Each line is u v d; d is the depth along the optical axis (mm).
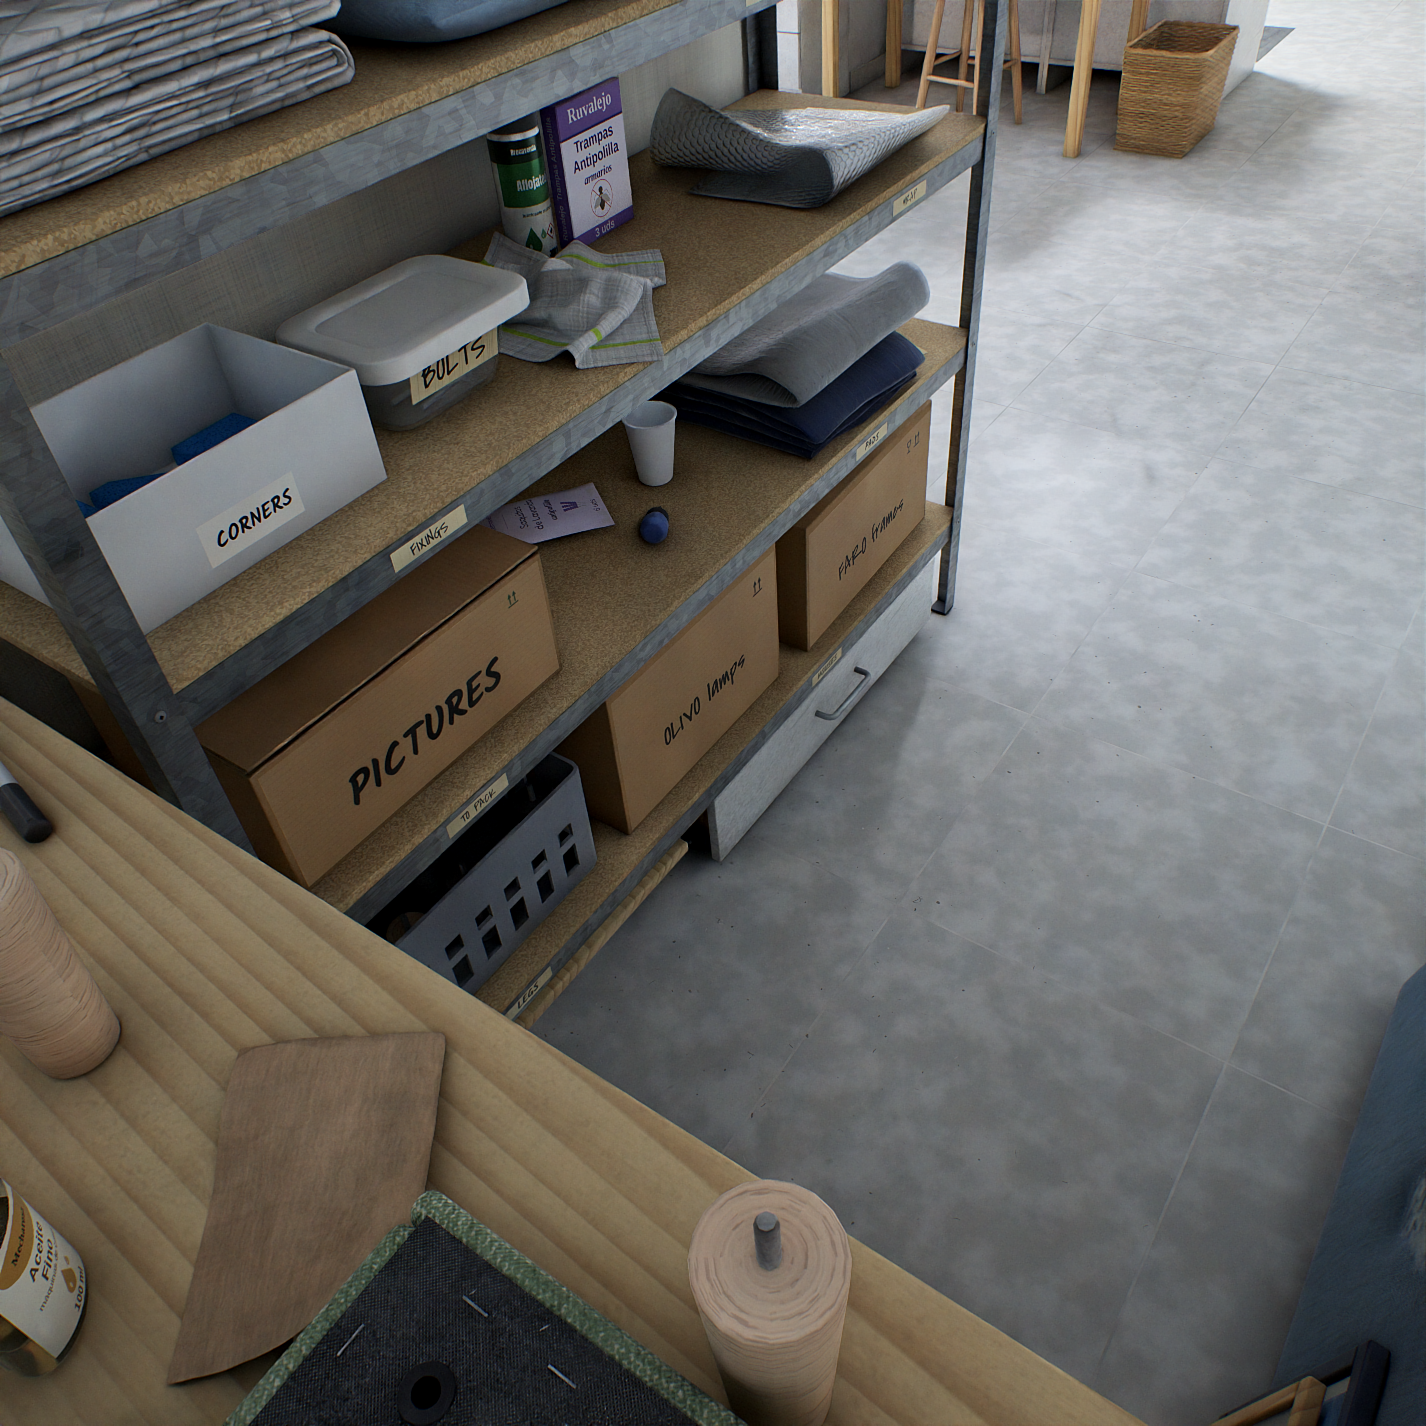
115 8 683
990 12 1500
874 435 1613
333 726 1008
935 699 1958
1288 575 2134
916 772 1839
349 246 1260
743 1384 372
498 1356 371
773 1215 338
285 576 898
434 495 968
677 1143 509
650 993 1575
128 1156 522
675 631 1357
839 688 1851
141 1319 470
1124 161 3719
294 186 760
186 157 732
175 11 712
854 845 1739
